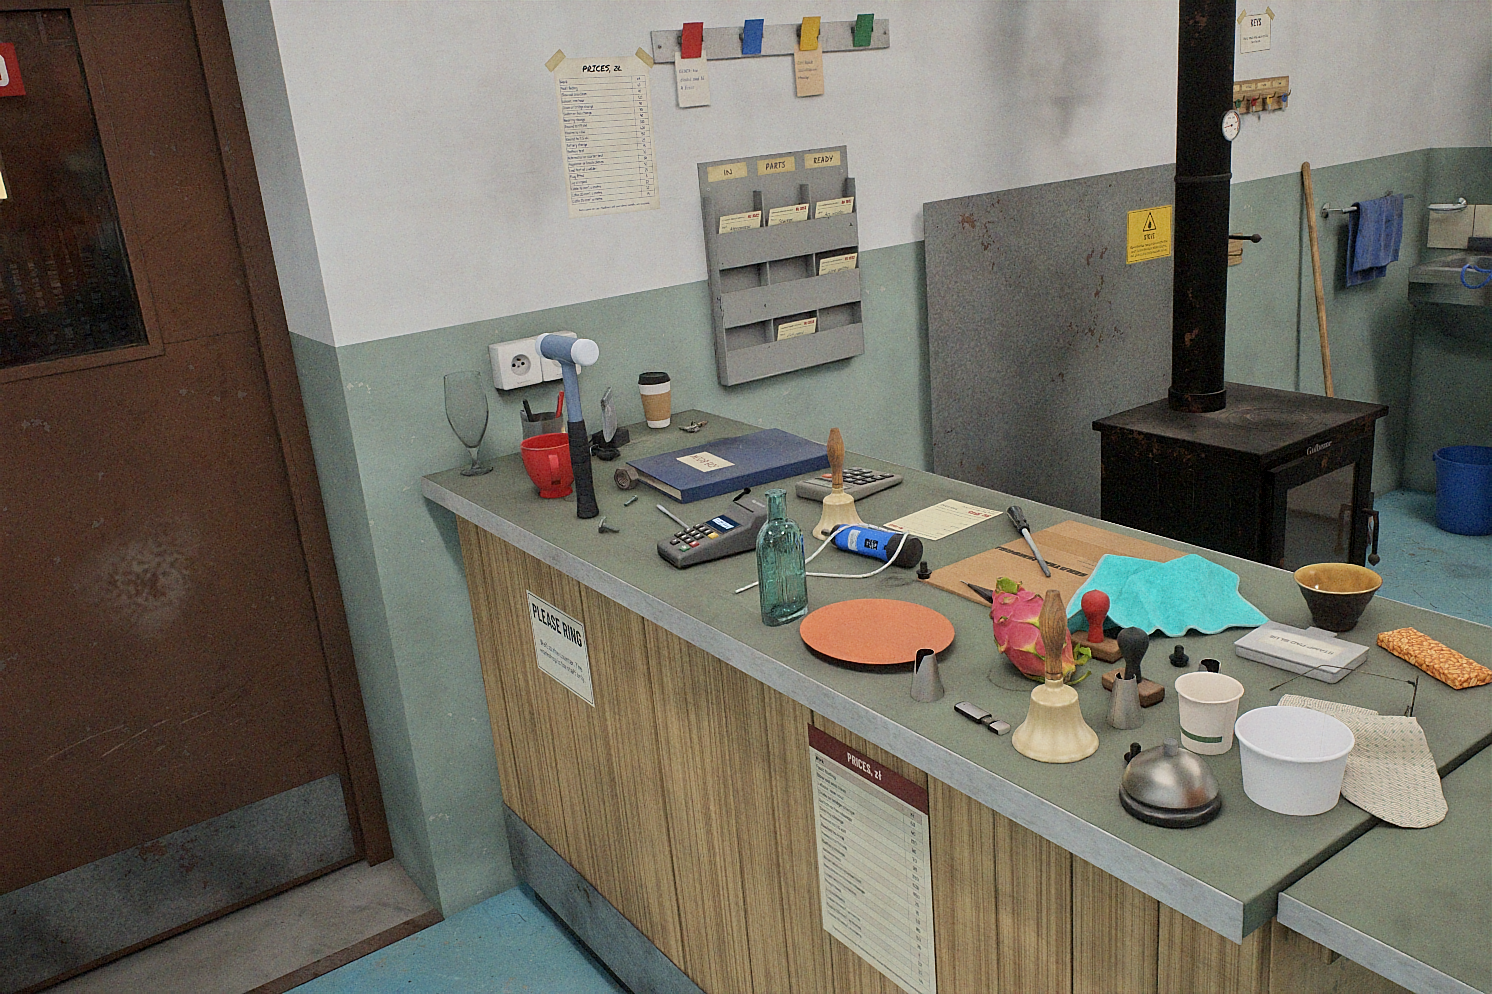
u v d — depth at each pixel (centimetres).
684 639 172.1
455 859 257.6
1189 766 107.2
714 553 176.1
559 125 237.8
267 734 262.2
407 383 230.9
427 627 243.3
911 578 164.7
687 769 181.8
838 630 149.9
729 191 262.7
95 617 237.9
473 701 252.5
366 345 225.0
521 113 233.0
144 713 246.8
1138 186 334.4
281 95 211.6
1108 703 128.1
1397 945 91.8
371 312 224.3
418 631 242.4
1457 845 102.5
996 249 308.3
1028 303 318.9
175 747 251.6
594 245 247.4
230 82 229.8
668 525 193.5
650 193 252.2
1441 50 411.0
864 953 153.0
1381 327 427.4
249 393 245.9
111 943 252.1
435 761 250.3
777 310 272.6
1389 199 398.7
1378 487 448.7
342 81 213.3
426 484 230.5
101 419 231.5
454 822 255.7
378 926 258.4
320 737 269.1
